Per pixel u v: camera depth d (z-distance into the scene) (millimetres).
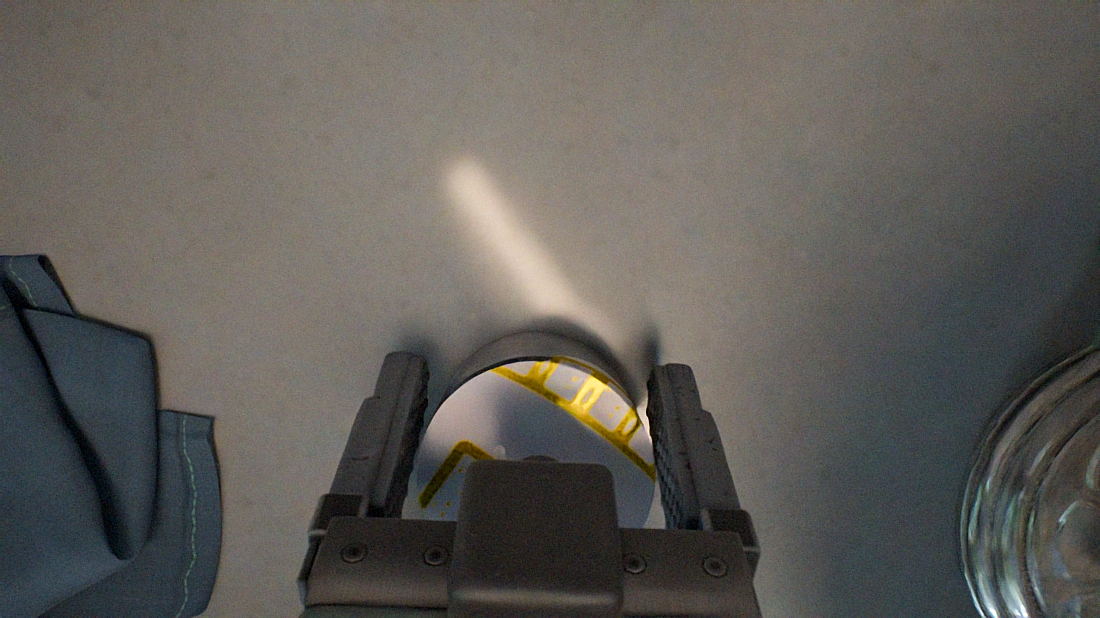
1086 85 224
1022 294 232
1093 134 226
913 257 230
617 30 221
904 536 242
